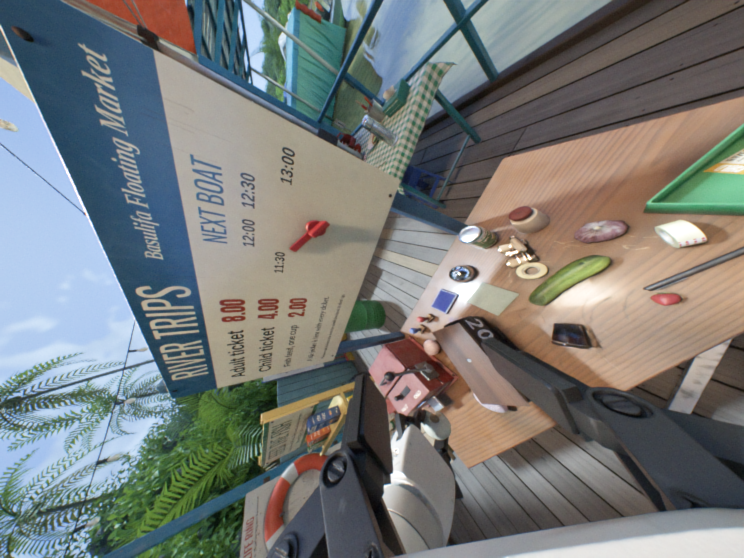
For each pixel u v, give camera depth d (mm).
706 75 615
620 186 308
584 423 51
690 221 255
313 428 731
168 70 155
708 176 245
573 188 357
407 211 378
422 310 688
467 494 1250
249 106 188
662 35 689
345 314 470
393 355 599
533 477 955
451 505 210
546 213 390
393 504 180
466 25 929
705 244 246
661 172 276
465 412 525
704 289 245
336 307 438
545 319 384
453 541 1323
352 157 261
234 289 295
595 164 334
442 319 608
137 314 252
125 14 888
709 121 247
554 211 379
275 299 343
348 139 1600
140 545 1035
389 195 324
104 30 134
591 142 339
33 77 132
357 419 68
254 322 352
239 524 3546
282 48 6999
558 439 881
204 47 2893
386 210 341
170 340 295
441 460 260
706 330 243
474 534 1197
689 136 259
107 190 177
